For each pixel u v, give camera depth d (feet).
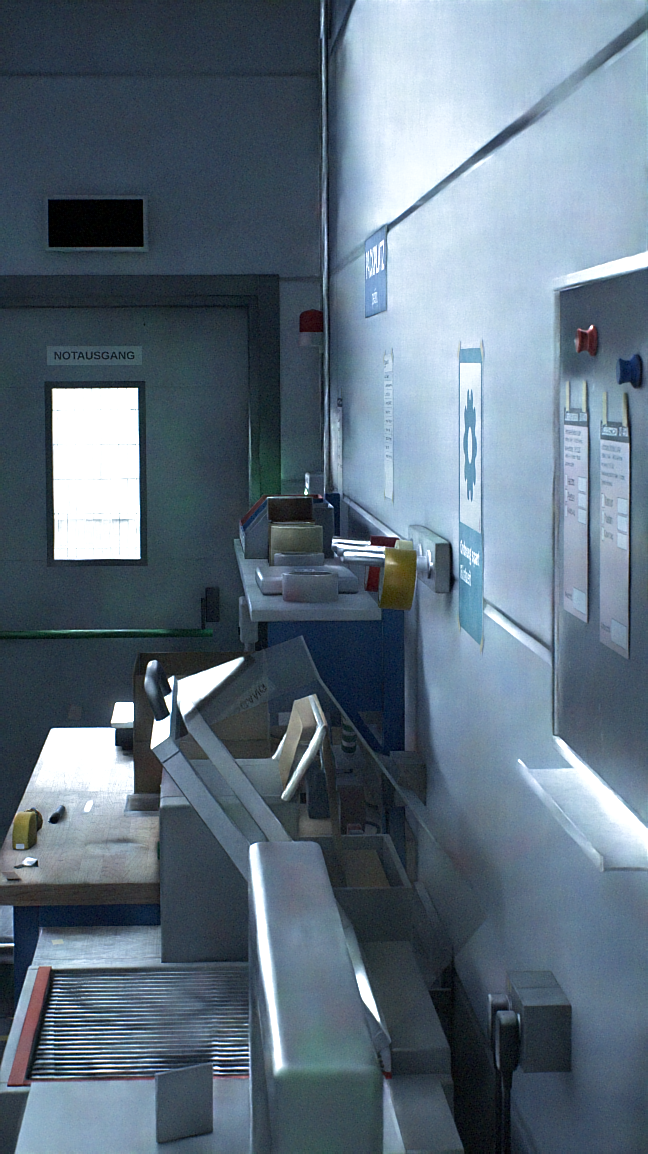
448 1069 10.204
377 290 16.805
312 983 6.340
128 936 13.470
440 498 12.709
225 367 24.570
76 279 23.732
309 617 14.068
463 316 11.532
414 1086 9.934
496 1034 8.518
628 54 7.100
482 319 10.772
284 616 14.059
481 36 10.700
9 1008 22.404
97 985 11.799
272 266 23.852
